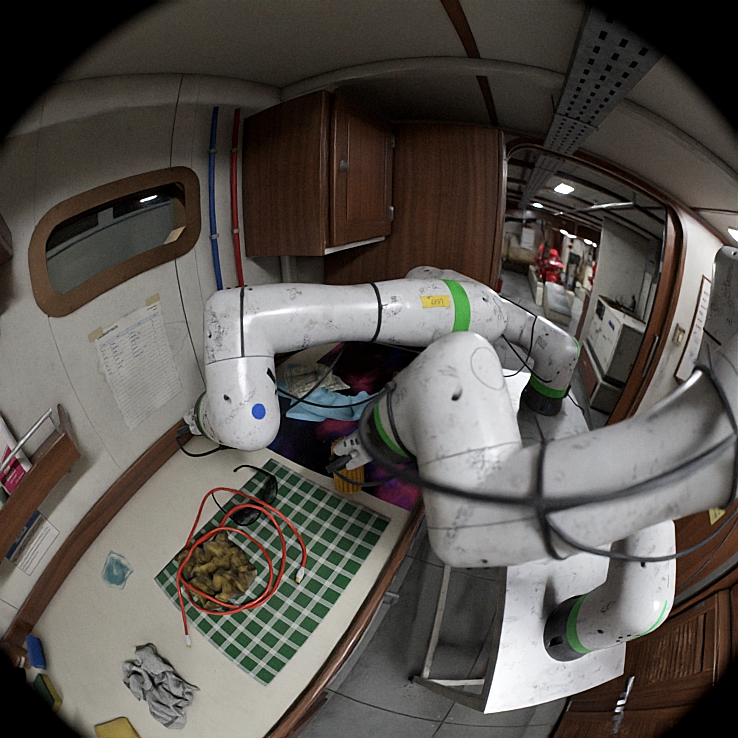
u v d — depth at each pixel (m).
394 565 0.442
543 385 0.756
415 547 1.335
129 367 0.473
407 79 0.424
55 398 0.282
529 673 0.230
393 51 0.257
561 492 0.150
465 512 0.206
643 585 0.154
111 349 0.413
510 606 0.362
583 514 0.133
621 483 0.118
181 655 0.236
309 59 0.279
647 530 0.216
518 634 0.309
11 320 0.129
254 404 0.344
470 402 0.233
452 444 0.229
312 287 0.385
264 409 0.354
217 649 0.275
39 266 0.160
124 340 0.442
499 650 0.291
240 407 0.334
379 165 0.648
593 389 2.205
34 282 0.162
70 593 0.199
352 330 0.415
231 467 0.633
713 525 0.235
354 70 0.350
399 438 0.307
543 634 0.293
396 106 0.679
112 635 0.189
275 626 0.344
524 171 1.406
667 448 0.094
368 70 0.343
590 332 2.605
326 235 0.601
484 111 0.583
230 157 0.481
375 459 0.131
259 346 0.355
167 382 0.594
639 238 1.710
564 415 0.786
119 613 0.247
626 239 1.840
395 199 0.802
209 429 0.371
